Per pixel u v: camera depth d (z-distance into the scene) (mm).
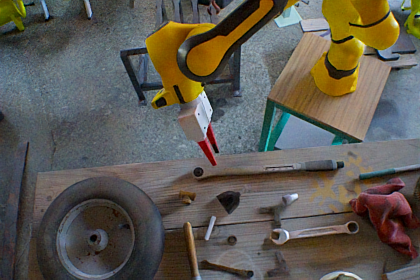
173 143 2068
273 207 991
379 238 905
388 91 2132
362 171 1022
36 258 971
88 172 1070
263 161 1052
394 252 923
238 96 2166
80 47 2414
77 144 2103
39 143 2123
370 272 907
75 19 2534
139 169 1064
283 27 2376
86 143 2102
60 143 2114
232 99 2164
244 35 633
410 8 2359
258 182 1027
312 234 949
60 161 2065
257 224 979
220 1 2395
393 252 923
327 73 1183
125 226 921
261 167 1022
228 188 1025
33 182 2021
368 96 1239
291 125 1794
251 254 948
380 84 1257
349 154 1045
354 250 933
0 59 2436
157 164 1067
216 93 2188
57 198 955
